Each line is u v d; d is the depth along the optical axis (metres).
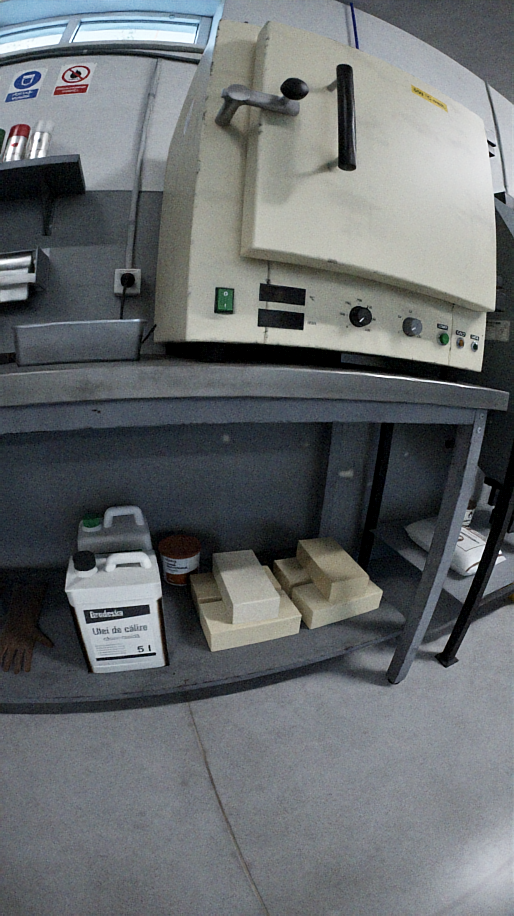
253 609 0.825
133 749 0.696
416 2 0.464
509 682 0.864
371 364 1.276
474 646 1.046
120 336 0.520
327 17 0.650
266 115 0.329
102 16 0.537
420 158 0.407
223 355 0.527
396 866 0.401
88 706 0.796
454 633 0.964
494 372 0.800
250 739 0.762
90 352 0.514
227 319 0.477
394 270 0.463
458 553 1.092
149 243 0.910
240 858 0.453
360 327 0.543
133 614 0.679
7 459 0.975
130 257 0.892
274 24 0.253
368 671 0.986
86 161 0.746
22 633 0.756
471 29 0.521
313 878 0.401
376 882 0.372
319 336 0.527
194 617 0.929
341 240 0.424
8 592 0.911
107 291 0.923
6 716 0.690
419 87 0.350
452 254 0.483
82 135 0.702
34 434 0.984
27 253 0.721
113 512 0.881
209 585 0.969
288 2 0.581
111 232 0.862
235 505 1.285
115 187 0.811
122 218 0.856
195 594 0.936
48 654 0.727
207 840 0.489
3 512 1.018
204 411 0.485
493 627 1.126
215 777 0.650
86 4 0.433
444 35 0.652
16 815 0.436
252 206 0.382
